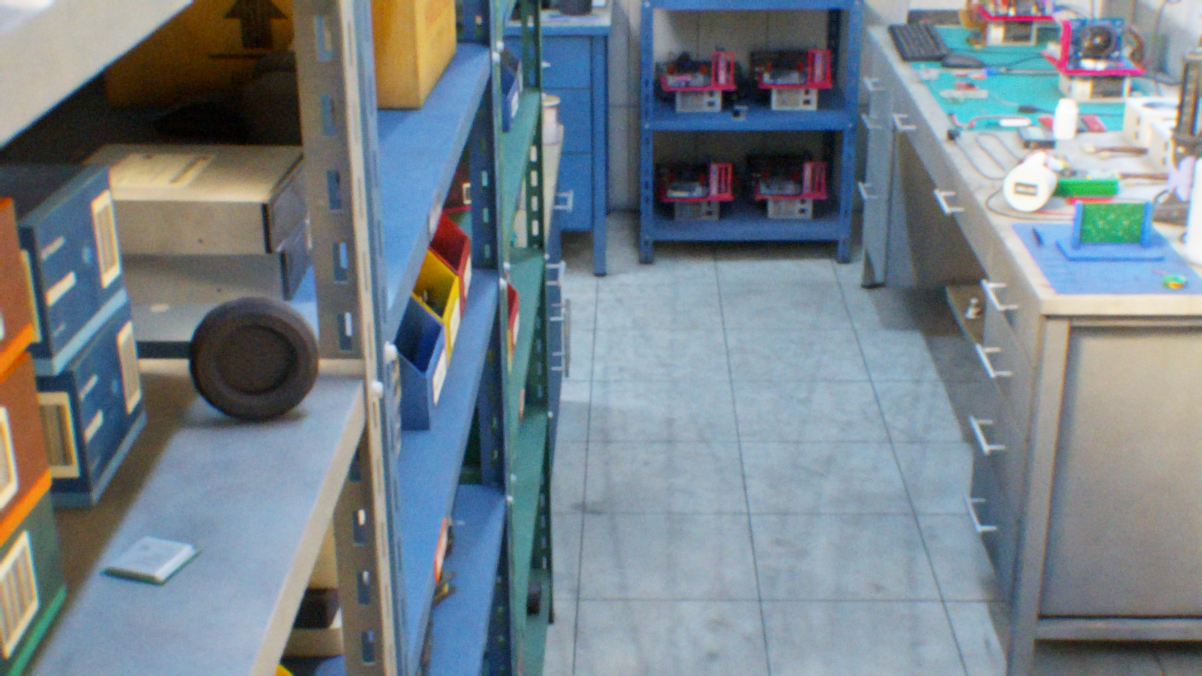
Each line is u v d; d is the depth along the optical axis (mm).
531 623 3321
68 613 824
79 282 914
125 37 584
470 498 2267
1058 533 3184
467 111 1767
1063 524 3176
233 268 1214
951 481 4133
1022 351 3137
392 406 1203
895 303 5284
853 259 5677
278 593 840
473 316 2021
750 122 5457
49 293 873
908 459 4249
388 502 1201
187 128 1656
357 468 1191
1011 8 4773
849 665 3379
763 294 5370
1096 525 3175
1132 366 3046
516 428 2494
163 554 869
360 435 1147
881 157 4929
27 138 1662
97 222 940
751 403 4580
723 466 4222
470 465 2360
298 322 1010
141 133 1676
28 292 867
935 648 3434
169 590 844
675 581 3694
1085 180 3472
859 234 5925
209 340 999
